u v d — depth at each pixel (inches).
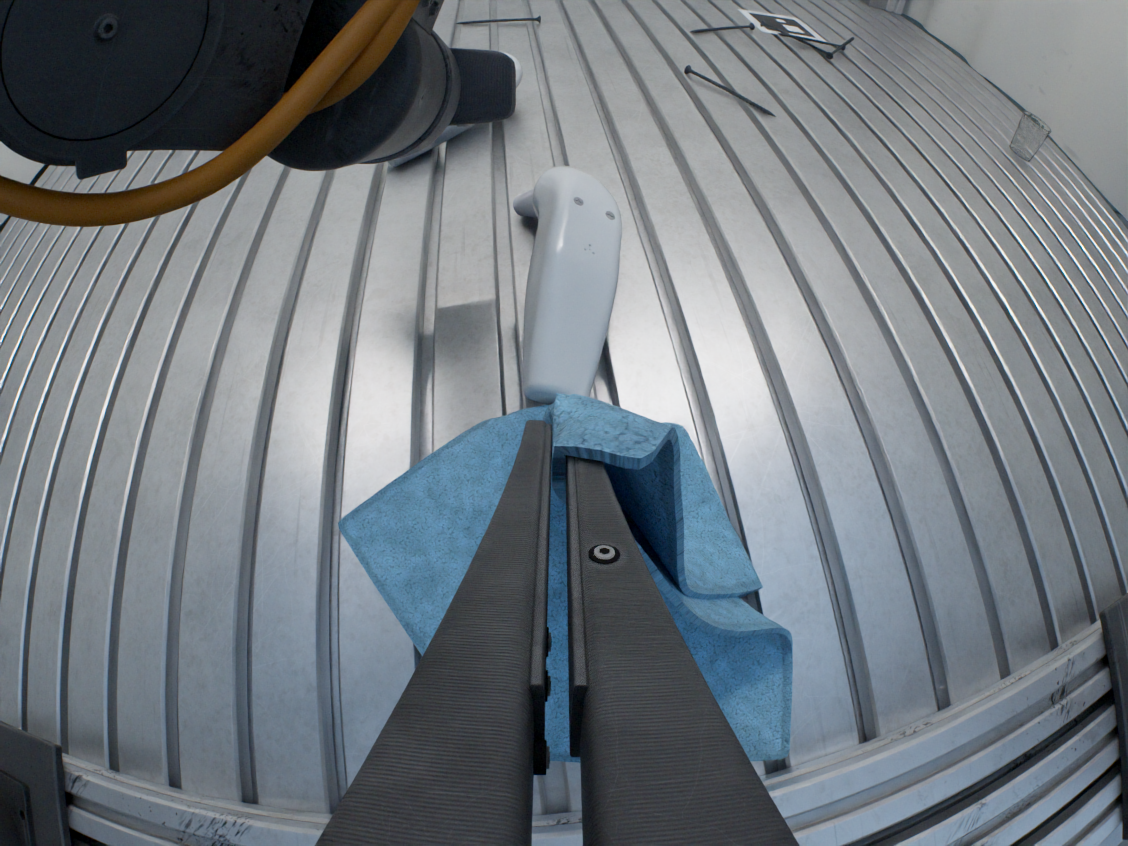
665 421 9.24
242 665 7.21
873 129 15.27
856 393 9.71
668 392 9.53
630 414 3.48
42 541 7.91
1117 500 8.14
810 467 8.88
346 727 6.64
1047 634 7.15
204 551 7.90
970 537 8.22
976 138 16.11
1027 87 18.83
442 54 5.98
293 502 8.43
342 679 7.01
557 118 14.39
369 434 9.10
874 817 4.90
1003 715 5.34
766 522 8.30
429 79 5.00
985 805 4.67
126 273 11.82
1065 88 15.98
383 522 8.20
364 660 7.18
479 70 7.27
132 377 9.80
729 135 14.06
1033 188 14.89
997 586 7.49
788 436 9.62
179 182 3.31
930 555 7.89
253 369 9.83
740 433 9.12
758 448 8.97
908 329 10.42
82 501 8.29
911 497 8.45
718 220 11.96
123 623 7.07
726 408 9.37
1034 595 7.31
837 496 8.50
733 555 7.52
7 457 8.64
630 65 17.16
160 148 2.95
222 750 6.22
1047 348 10.36
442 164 13.91
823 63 18.10
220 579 7.67
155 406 9.70
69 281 11.87
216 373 10.18
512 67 7.59
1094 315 11.19
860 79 17.60
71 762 5.16
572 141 13.64
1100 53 12.38
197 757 6.08
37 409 9.38
